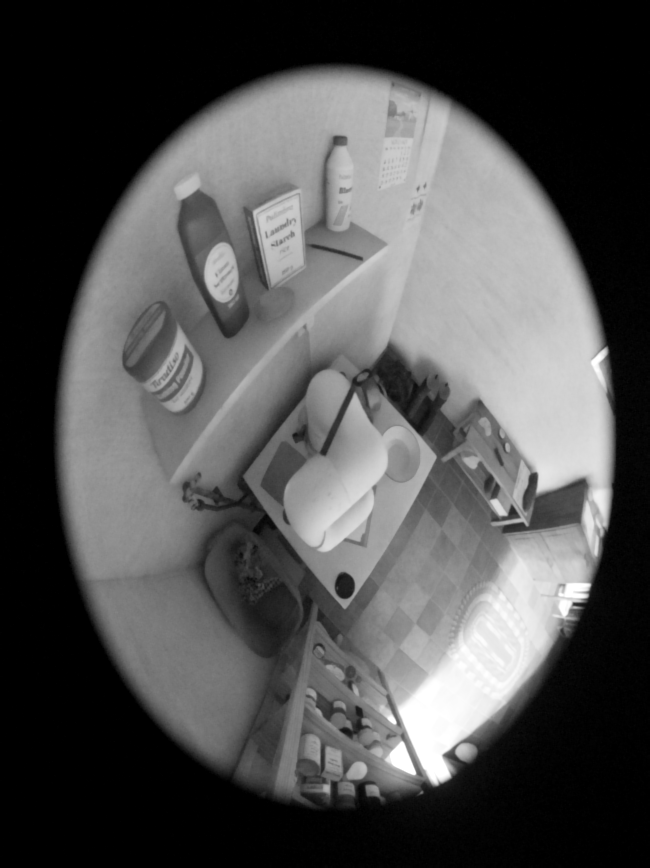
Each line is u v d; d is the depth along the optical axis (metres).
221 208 0.264
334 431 0.285
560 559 0.911
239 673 0.668
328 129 0.283
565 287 0.476
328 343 0.950
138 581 0.508
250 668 0.751
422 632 1.307
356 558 0.693
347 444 0.284
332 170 0.324
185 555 0.801
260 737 0.401
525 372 0.929
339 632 1.314
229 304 0.298
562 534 0.834
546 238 0.443
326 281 0.396
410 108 0.325
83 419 0.199
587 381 0.552
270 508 0.729
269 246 0.311
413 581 1.422
